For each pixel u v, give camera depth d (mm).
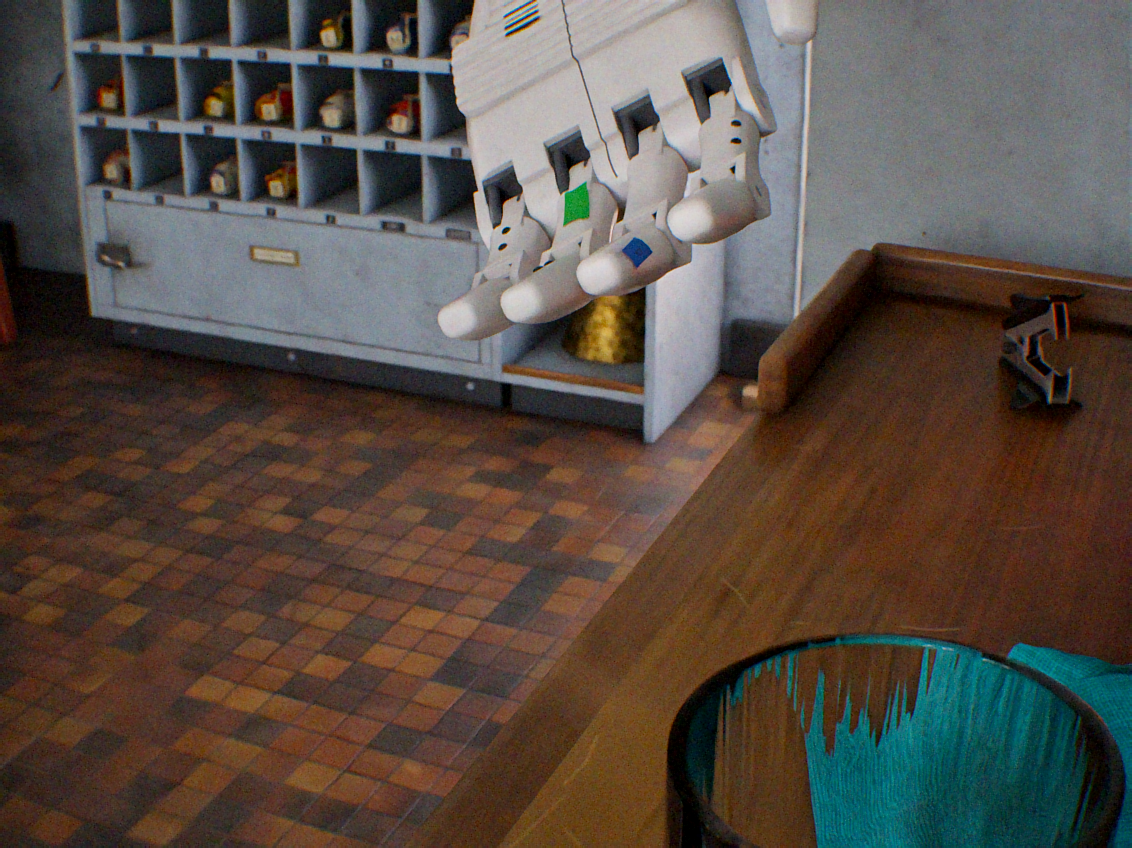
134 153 2972
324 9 2803
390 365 2965
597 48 401
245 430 2813
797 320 659
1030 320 642
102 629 2188
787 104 2823
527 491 2596
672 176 374
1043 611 489
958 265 741
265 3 2847
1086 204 831
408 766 1909
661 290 2672
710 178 358
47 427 2824
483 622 2220
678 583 508
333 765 1908
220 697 2039
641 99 394
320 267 2893
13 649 2132
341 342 2939
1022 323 650
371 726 1985
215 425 2833
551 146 404
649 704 445
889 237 883
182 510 2527
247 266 2957
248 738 1956
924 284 751
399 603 2266
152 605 2251
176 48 2833
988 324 726
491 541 2439
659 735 431
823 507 556
